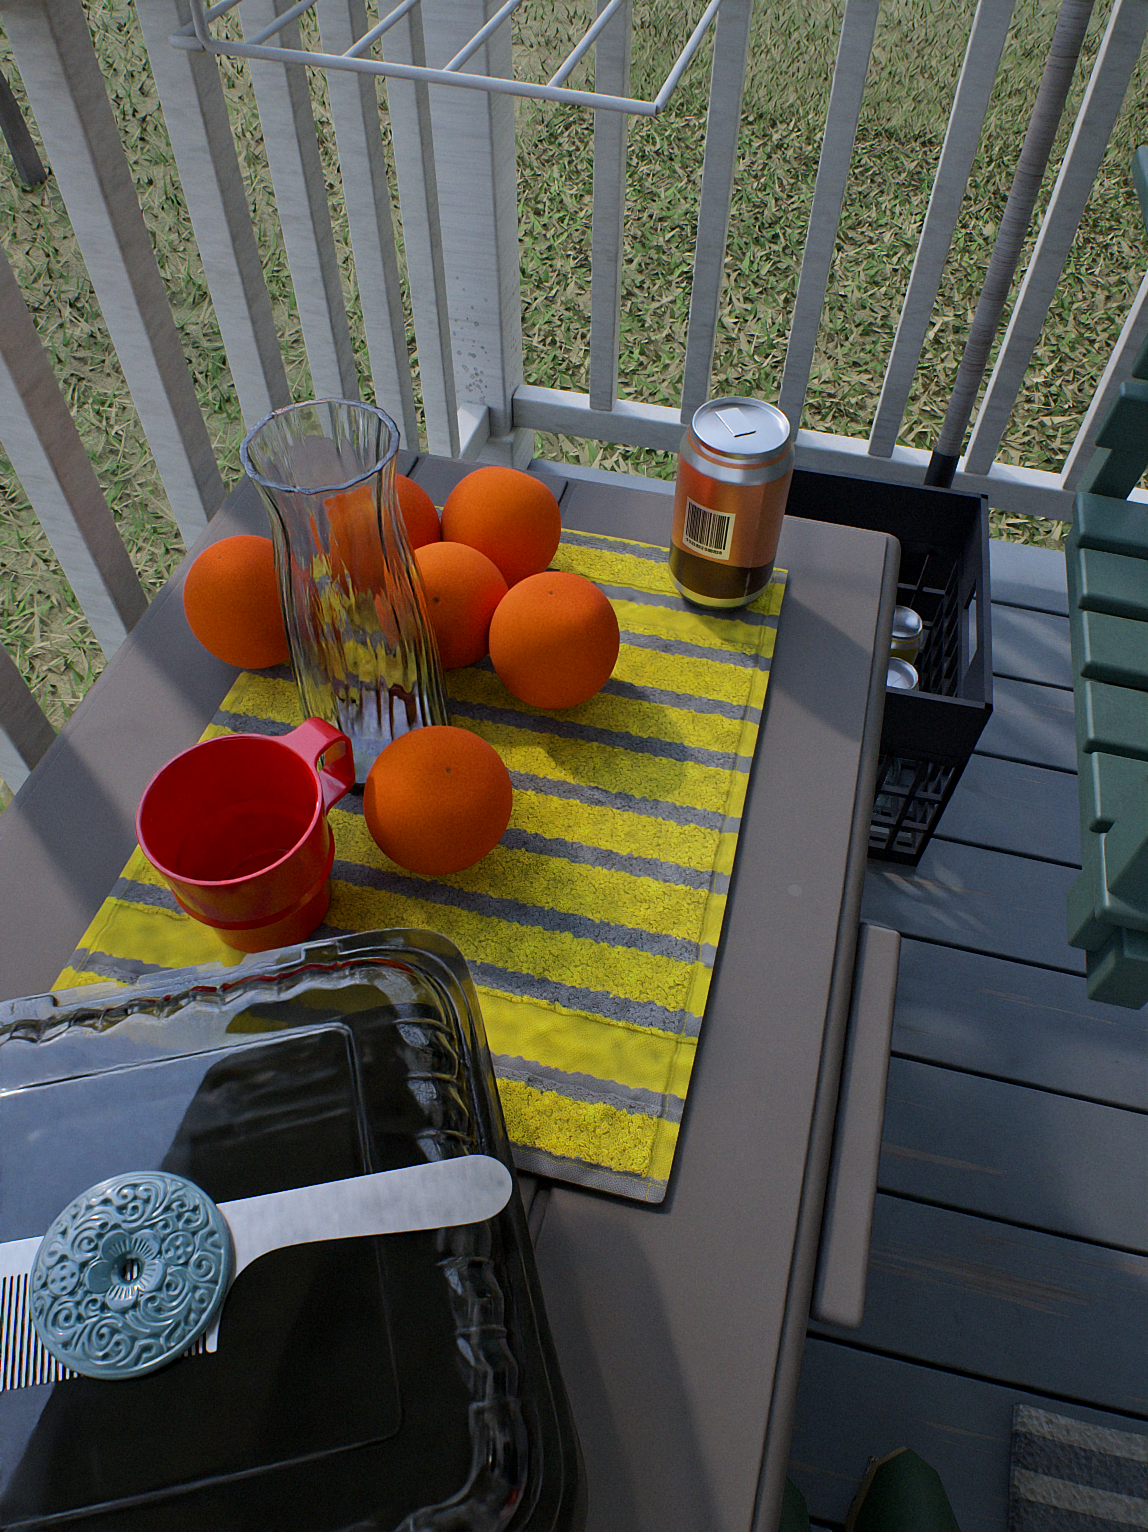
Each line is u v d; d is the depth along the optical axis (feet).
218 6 2.290
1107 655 2.585
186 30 2.200
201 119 2.377
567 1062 1.615
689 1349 1.388
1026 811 4.159
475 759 1.671
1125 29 3.249
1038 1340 3.012
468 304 4.570
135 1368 0.959
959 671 3.748
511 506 2.064
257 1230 1.053
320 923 1.747
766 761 1.987
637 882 1.809
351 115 3.137
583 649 1.860
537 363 8.126
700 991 1.688
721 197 4.025
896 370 4.391
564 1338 1.396
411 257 3.931
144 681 2.102
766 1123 1.574
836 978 1.732
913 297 4.131
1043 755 4.330
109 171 2.109
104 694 2.081
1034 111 3.314
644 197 9.733
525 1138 1.544
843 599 2.252
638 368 7.983
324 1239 1.051
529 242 9.290
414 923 1.759
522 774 1.947
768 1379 1.365
